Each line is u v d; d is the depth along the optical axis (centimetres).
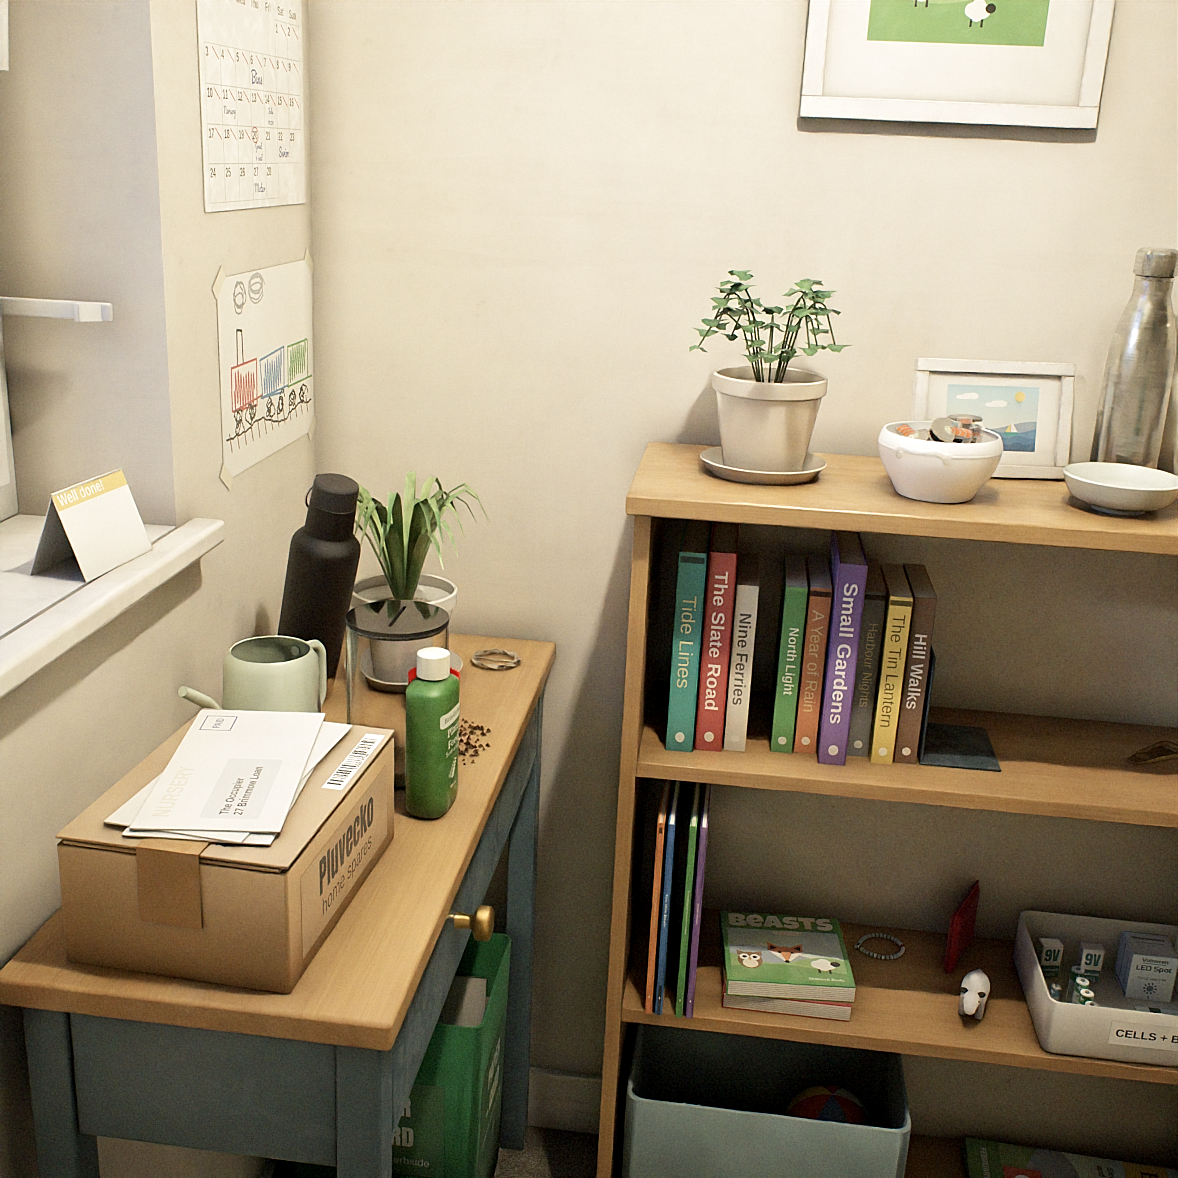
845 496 141.2
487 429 168.0
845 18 147.8
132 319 124.9
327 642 146.7
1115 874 172.5
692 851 151.4
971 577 163.3
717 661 149.8
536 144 157.0
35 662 99.0
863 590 144.6
